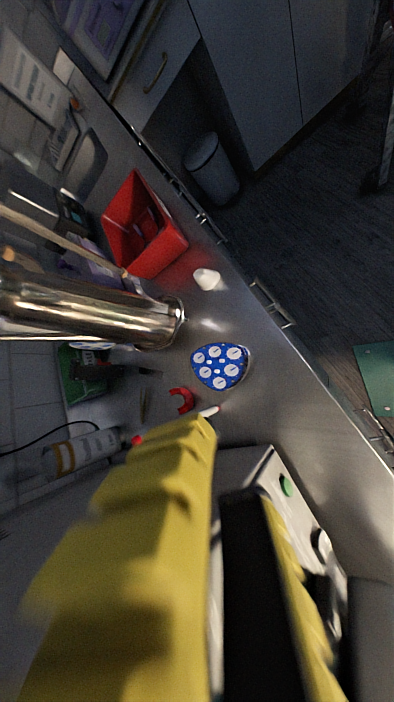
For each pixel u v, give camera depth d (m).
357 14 0.746
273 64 0.803
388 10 0.630
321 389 0.227
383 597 0.149
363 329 0.902
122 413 0.457
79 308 0.223
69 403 0.499
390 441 0.362
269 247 1.196
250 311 0.286
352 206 0.961
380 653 0.122
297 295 1.081
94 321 0.240
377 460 0.194
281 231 1.159
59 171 0.898
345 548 0.204
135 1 0.621
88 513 0.197
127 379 0.455
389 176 0.887
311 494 0.225
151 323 0.303
